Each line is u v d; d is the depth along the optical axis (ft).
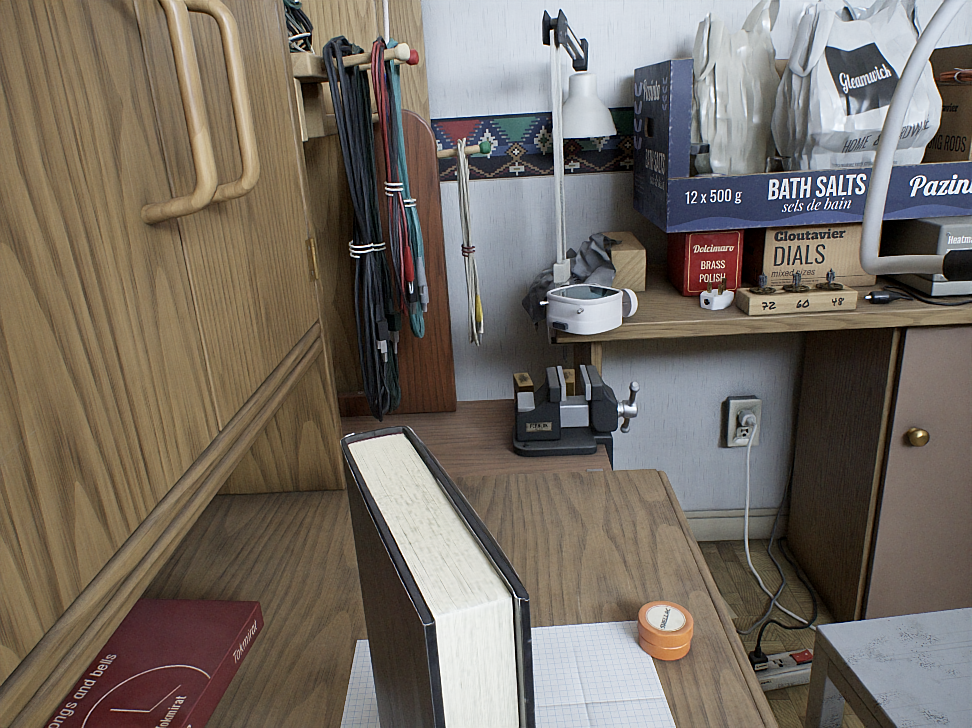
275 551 2.138
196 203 1.175
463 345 5.372
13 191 0.879
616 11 4.591
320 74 2.188
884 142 0.641
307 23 2.292
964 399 4.033
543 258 5.137
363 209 2.310
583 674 1.606
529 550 2.067
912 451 4.148
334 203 3.062
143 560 1.155
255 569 2.058
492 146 4.888
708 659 1.629
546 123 4.829
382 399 2.729
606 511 2.238
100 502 1.030
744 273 4.449
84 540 0.988
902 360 3.968
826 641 2.219
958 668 2.076
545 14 3.620
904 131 3.762
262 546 2.167
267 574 2.032
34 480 0.892
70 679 0.939
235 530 2.261
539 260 5.143
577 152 4.887
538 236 5.085
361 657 1.697
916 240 3.907
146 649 1.458
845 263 4.107
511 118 4.824
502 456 2.773
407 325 3.069
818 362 4.970
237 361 1.563
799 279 3.779
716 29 4.222
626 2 4.572
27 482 0.879
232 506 2.403
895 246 4.123
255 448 2.410
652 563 1.976
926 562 4.395
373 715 1.532
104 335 1.060
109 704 1.324
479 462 2.737
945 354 3.947
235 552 2.146
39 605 0.891
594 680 1.588
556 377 2.769
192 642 1.469
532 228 5.067
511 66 4.716
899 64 3.745
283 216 1.931
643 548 2.044
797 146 3.940
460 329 5.331
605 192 4.972
